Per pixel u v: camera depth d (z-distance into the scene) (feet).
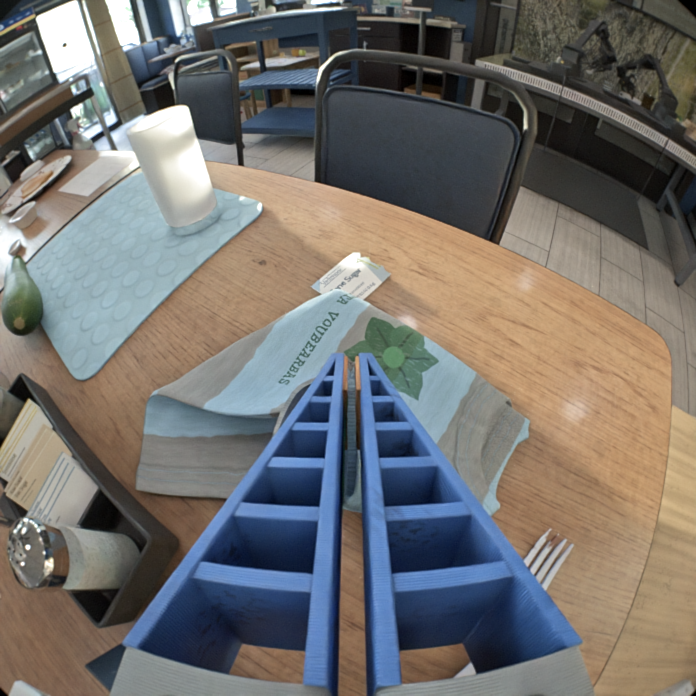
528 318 0.781
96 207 1.207
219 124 2.428
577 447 0.601
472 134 1.247
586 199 5.358
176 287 0.872
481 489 0.541
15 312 0.672
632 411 0.630
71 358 0.756
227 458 0.591
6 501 0.437
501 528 0.534
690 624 0.433
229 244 0.961
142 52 7.888
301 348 0.671
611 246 4.608
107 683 0.248
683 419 0.826
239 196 1.096
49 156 2.106
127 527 0.528
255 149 6.492
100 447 0.631
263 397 0.574
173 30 8.042
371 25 5.275
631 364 0.697
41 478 0.489
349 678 0.399
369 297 0.826
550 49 4.429
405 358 0.669
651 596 0.542
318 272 0.877
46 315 0.856
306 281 0.861
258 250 0.937
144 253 0.965
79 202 1.294
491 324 0.774
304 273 0.877
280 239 0.958
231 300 0.839
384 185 1.674
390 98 1.310
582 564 0.471
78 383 0.722
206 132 2.605
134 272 0.919
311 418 0.242
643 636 0.476
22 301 0.695
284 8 6.605
